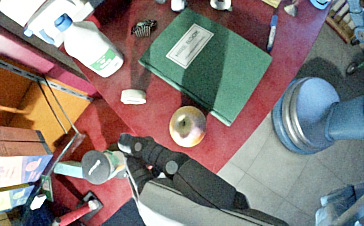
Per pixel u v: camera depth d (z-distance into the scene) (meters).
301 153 0.942
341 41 1.090
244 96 0.329
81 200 0.600
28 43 0.288
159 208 0.120
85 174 0.438
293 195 0.999
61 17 0.205
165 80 0.371
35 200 0.303
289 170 1.041
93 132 0.649
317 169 0.992
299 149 0.937
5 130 0.218
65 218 0.431
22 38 0.271
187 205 0.112
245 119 0.341
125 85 0.395
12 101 0.334
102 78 0.409
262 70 0.331
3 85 0.280
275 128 1.057
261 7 0.376
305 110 0.836
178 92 0.372
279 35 0.357
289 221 0.961
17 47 0.238
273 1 0.356
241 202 0.109
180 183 0.129
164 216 0.116
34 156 0.255
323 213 0.198
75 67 0.498
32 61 0.297
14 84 0.312
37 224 0.568
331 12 1.069
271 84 0.343
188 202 0.115
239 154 1.126
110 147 0.614
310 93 0.844
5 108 0.321
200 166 0.139
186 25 0.375
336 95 0.804
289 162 1.051
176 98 0.371
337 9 1.008
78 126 0.665
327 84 0.828
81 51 0.274
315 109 0.824
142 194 0.135
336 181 0.928
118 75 0.402
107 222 1.181
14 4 0.184
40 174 0.307
